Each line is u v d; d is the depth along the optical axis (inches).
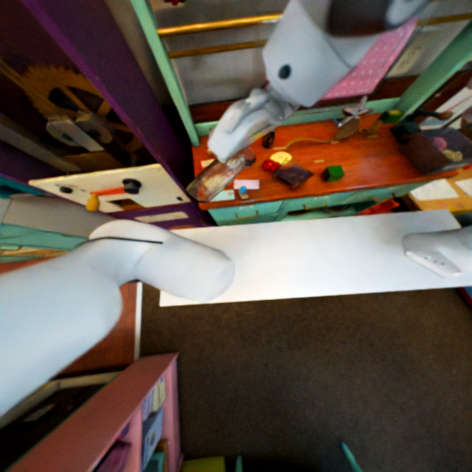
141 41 17.74
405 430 35.82
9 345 3.21
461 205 35.63
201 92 23.59
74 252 5.88
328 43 4.79
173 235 9.41
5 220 24.79
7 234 28.11
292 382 40.11
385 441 35.31
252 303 47.78
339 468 34.11
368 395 38.42
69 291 4.35
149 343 45.07
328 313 45.70
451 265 18.53
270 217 33.22
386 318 44.48
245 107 5.75
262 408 38.49
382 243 22.18
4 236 28.87
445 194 36.87
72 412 30.57
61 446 21.75
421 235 20.46
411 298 46.11
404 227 22.93
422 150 21.45
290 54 5.27
